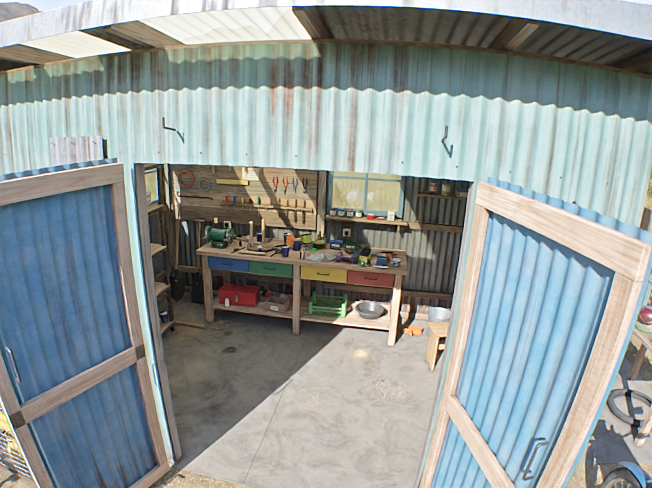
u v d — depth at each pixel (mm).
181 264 5168
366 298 4832
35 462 1528
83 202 1686
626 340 856
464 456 1661
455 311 1806
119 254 1877
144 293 2100
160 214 3851
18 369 1482
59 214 1578
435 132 1603
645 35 1023
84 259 1736
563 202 1096
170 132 1797
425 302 4708
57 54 1961
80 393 1786
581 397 946
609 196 1533
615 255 855
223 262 4212
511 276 1383
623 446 2578
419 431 2943
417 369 3756
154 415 2235
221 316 4640
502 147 1571
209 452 2654
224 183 4606
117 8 1316
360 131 1661
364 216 4548
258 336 4254
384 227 4541
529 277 1288
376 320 4269
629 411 2967
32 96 1891
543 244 1195
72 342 1730
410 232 4505
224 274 4872
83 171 1614
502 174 1601
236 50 1639
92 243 1757
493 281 1521
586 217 1003
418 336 4360
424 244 4503
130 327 2002
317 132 1684
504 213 1359
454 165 1619
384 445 2802
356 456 2695
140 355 2085
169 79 1721
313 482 2457
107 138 1863
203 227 4953
